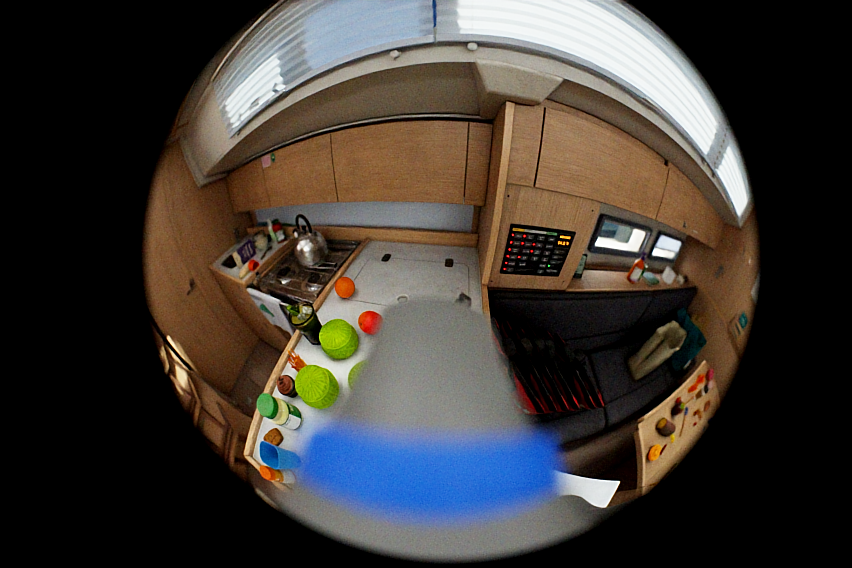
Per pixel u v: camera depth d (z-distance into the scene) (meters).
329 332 0.418
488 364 0.080
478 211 0.963
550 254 0.639
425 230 0.958
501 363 0.089
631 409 0.461
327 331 0.419
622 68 0.141
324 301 0.596
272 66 0.156
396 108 0.532
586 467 0.432
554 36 0.153
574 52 0.169
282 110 0.324
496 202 0.530
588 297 0.701
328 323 0.443
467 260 0.871
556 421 0.560
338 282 0.588
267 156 0.632
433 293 0.684
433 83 0.379
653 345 0.555
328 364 0.403
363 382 0.062
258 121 0.302
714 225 0.352
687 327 0.553
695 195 0.343
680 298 0.670
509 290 0.757
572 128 0.387
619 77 0.163
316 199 0.787
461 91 0.419
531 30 0.157
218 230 0.680
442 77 0.348
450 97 0.461
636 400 0.490
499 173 0.484
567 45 0.162
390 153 0.669
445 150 0.657
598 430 0.455
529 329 0.543
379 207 0.988
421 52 0.241
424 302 0.139
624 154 0.387
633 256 1.005
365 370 0.070
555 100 0.363
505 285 0.736
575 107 0.362
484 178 0.707
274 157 0.642
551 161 0.453
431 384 0.060
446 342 0.087
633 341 0.862
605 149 0.397
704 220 0.379
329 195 0.775
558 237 0.598
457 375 0.067
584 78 0.220
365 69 0.265
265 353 1.006
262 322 0.791
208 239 0.577
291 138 0.609
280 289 0.665
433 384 0.060
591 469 0.398
